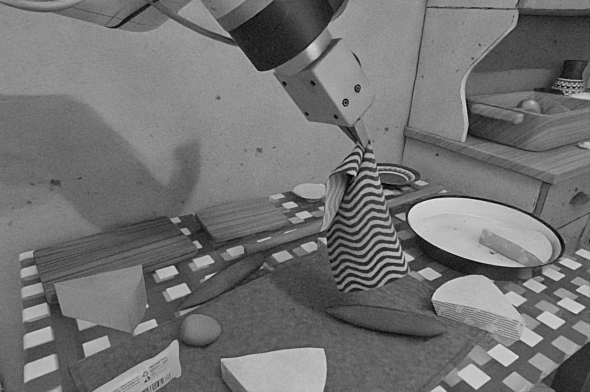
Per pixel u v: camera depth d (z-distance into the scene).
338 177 0.502
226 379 0.504
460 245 0.846
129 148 0.829
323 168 1.153
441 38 1.117
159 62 0.799
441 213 0.979
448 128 1.160
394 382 0.520
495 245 0.826
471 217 0.968
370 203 0.513
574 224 1.163
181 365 0.532
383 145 1.259
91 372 0.515
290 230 0.882
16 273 0.795
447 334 0.604
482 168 1.098
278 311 0.635
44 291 0.639
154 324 0.605
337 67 0.407
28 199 0.758
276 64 0.393
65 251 0.743
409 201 1.032
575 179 1.038
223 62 0.872
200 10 0.805
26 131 0.715
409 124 1.276
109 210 0.853
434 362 0.553
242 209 0.937
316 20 0.377
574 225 1.166
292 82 0.448
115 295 0.571
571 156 1.057
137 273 0.620
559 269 0.832
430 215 0.968
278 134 1.021
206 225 0.861
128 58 0.765
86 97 0.749
